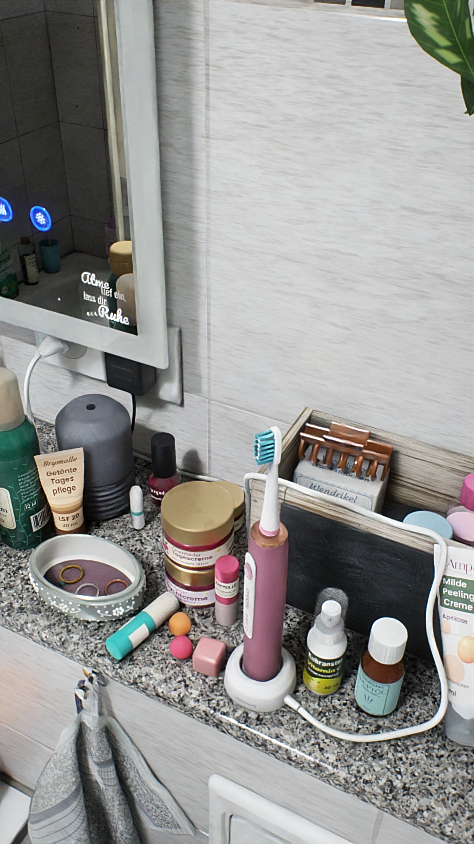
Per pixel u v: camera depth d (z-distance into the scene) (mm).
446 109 486
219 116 559
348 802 576
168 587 640
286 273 603
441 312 561
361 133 518
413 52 477
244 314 644
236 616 622
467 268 534
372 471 608
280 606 517
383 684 532
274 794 621
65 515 669
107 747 678
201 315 666
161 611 613
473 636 521
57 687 700
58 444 681
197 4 523
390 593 573
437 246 536
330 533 568
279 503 579
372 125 512
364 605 593
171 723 638
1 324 794
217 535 591
